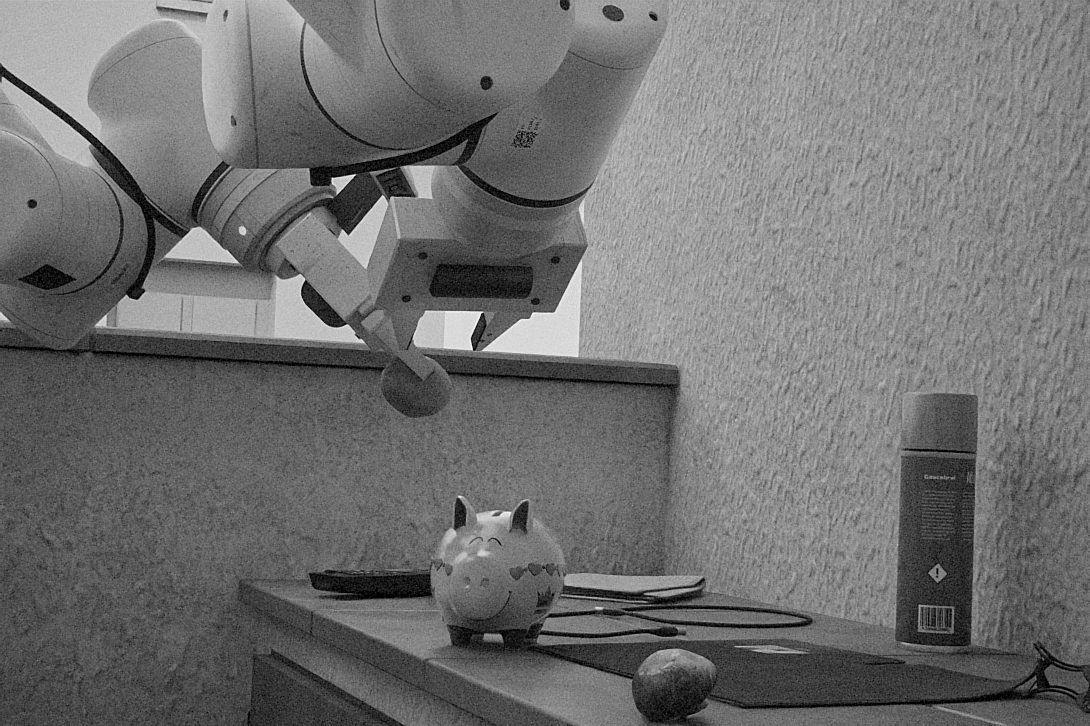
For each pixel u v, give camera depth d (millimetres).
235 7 890
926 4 1444
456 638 1167
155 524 1657
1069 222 1251
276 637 1588
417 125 824
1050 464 1256
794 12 1658
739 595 1695
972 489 1270
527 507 1177
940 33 1422
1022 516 1283
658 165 1935
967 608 1263
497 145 957
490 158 970
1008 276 1316
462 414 1779
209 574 1675
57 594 1620
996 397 1321
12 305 1256
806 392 1595
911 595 1264
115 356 1649
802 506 1589
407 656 1129
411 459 1756
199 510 1673
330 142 909
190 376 1674
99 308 1288
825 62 1597
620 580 1691
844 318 1539
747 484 1693
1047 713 960
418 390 1227
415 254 1085
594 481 1833
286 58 881
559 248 1110
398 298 1122
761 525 1661
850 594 1502
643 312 1950
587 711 897
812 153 1610
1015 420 1298
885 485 1460
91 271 1213
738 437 1716
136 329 1685
